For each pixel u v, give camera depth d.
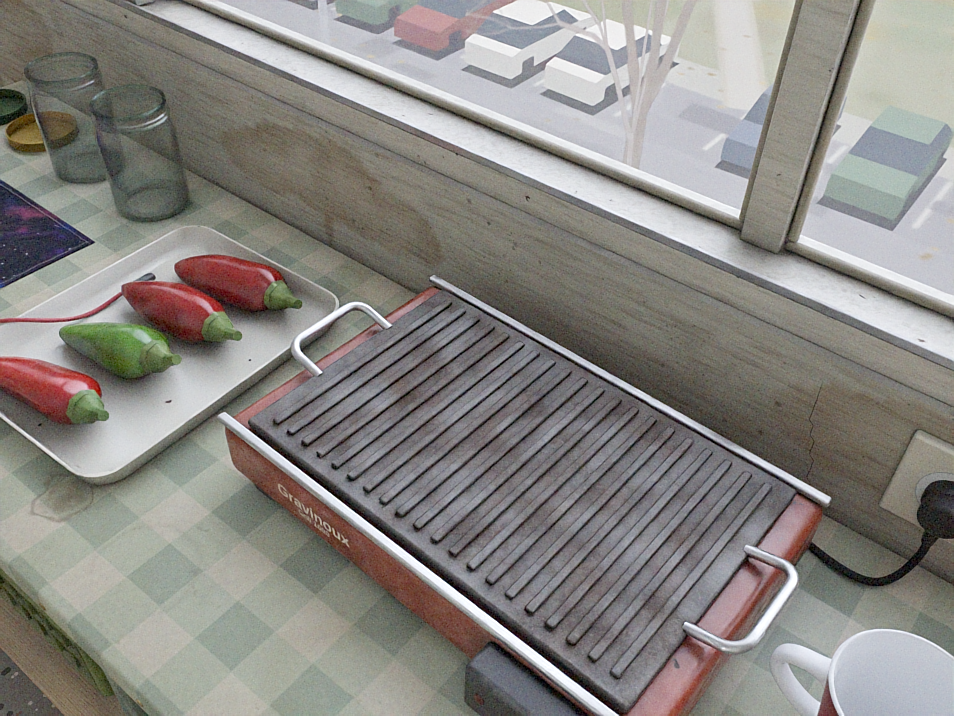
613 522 0.627
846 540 0.727
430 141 0.841
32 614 1.346
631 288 0.766
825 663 0.555
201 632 0.651
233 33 1.007
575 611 0.579
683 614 0.579
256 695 0.617
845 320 0.660
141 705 0.627
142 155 1.136
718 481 0.662
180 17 1.036
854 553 0.718
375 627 0.658
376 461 0.665
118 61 1.107
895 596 0.690
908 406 0.655
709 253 0.708
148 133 1.153
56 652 1.394
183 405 0.813
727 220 0.747
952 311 0.665
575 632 0.564
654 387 0.811
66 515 0.723
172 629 0.652
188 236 0.986
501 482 0.652
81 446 0.774
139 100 1.124
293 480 0.667
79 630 0.649
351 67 0.941
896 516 0.714
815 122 0.645
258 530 0.718
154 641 0.644
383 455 0.669
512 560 0.602
